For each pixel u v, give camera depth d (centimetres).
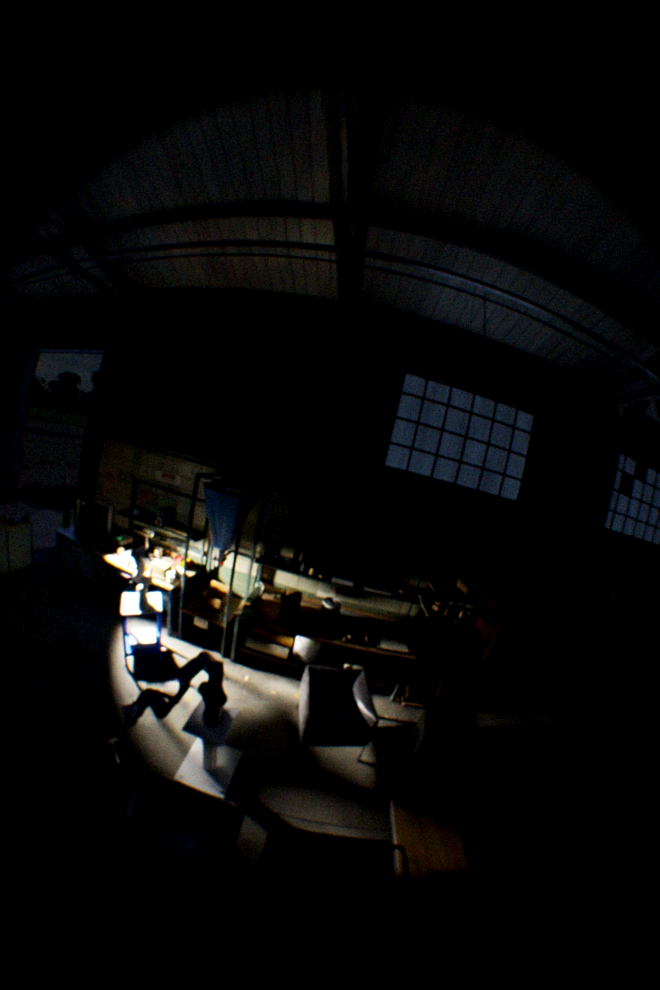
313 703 192.6
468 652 326.4
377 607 345.9
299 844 76.7
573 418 176.7
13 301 327.8
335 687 229.1
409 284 265.3
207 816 79.6
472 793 155.4
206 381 350.0
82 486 364.7
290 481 341.5
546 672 283.3
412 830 112.8
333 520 341.5
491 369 326.1
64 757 69.6
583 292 180.1
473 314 277.7
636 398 231.1
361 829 122.7
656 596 316.6
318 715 199.6
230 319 341.5
